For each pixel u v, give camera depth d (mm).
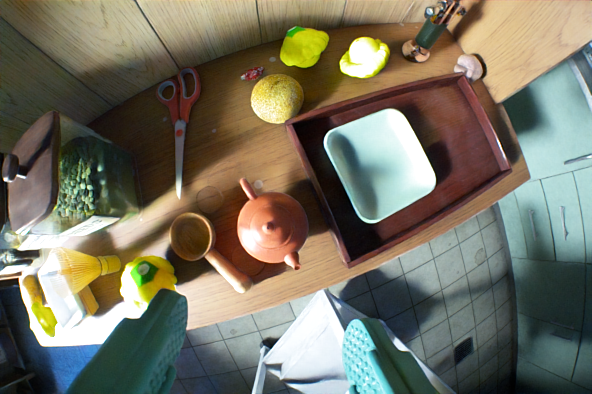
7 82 108
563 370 487
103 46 186
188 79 309
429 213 291
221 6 223
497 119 328
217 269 256
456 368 1006
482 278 1085
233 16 247
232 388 956
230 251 281
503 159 293
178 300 73
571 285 559
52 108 209
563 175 576
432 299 1061
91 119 290
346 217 286
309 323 819
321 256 285
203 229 279
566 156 538
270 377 977
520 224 900
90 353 910
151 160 291
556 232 659
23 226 118
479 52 309
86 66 194
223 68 313
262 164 297
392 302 1053
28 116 181
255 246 230
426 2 289
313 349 711
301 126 298
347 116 303
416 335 1033
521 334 909
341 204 287
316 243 287
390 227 286
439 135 307
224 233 284
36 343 845
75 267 187
